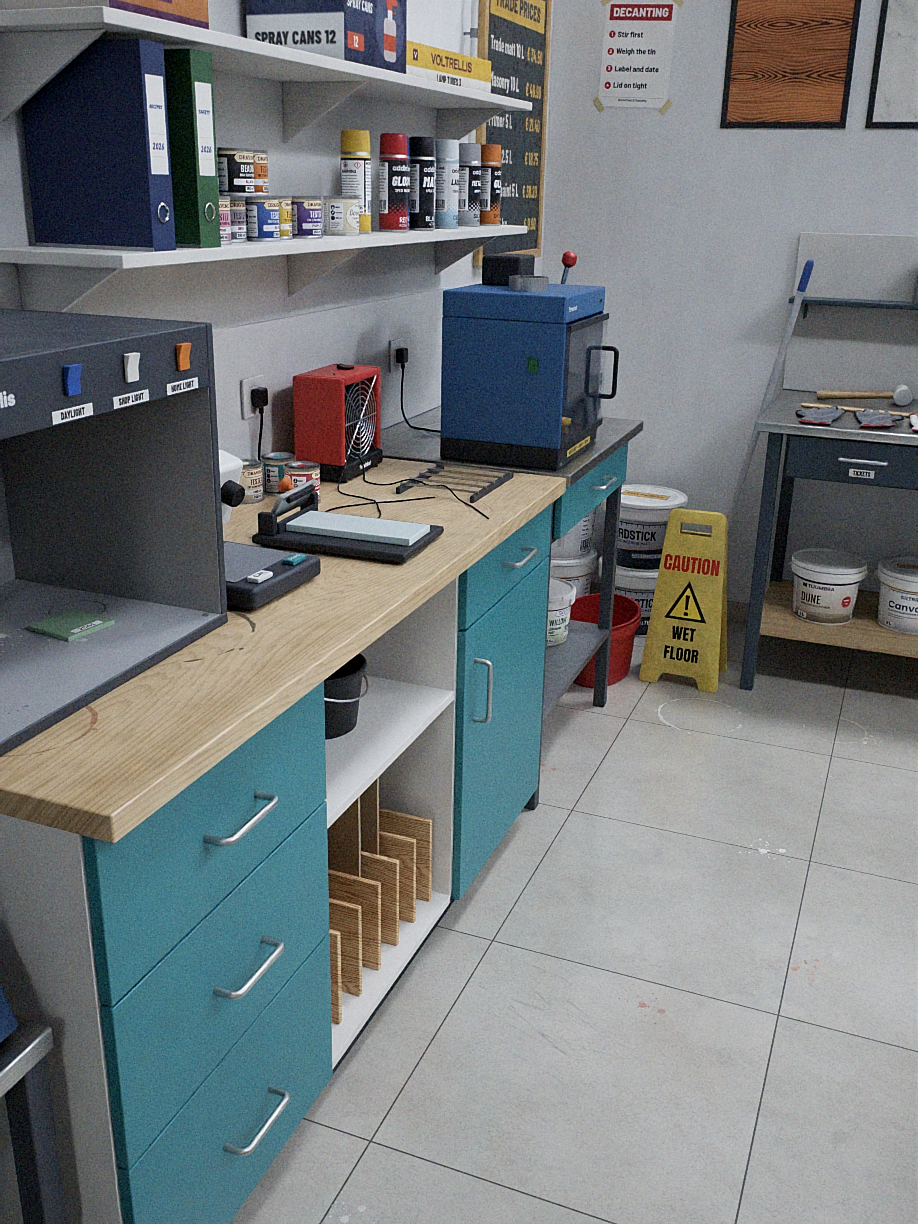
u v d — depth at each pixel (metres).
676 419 4.188
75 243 1.776
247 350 2.422
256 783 1.537
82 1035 1.331
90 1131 1.382
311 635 1.682
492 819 2.581
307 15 2.182
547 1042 2.179
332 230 2.370
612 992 2.319
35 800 1.231
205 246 1.850
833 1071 2.122
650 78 3.859
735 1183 1.878
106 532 1.737
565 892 2.645
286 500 2.088
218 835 1.464
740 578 4.286
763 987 2.343
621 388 4.228
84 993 1.306
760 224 3.875
